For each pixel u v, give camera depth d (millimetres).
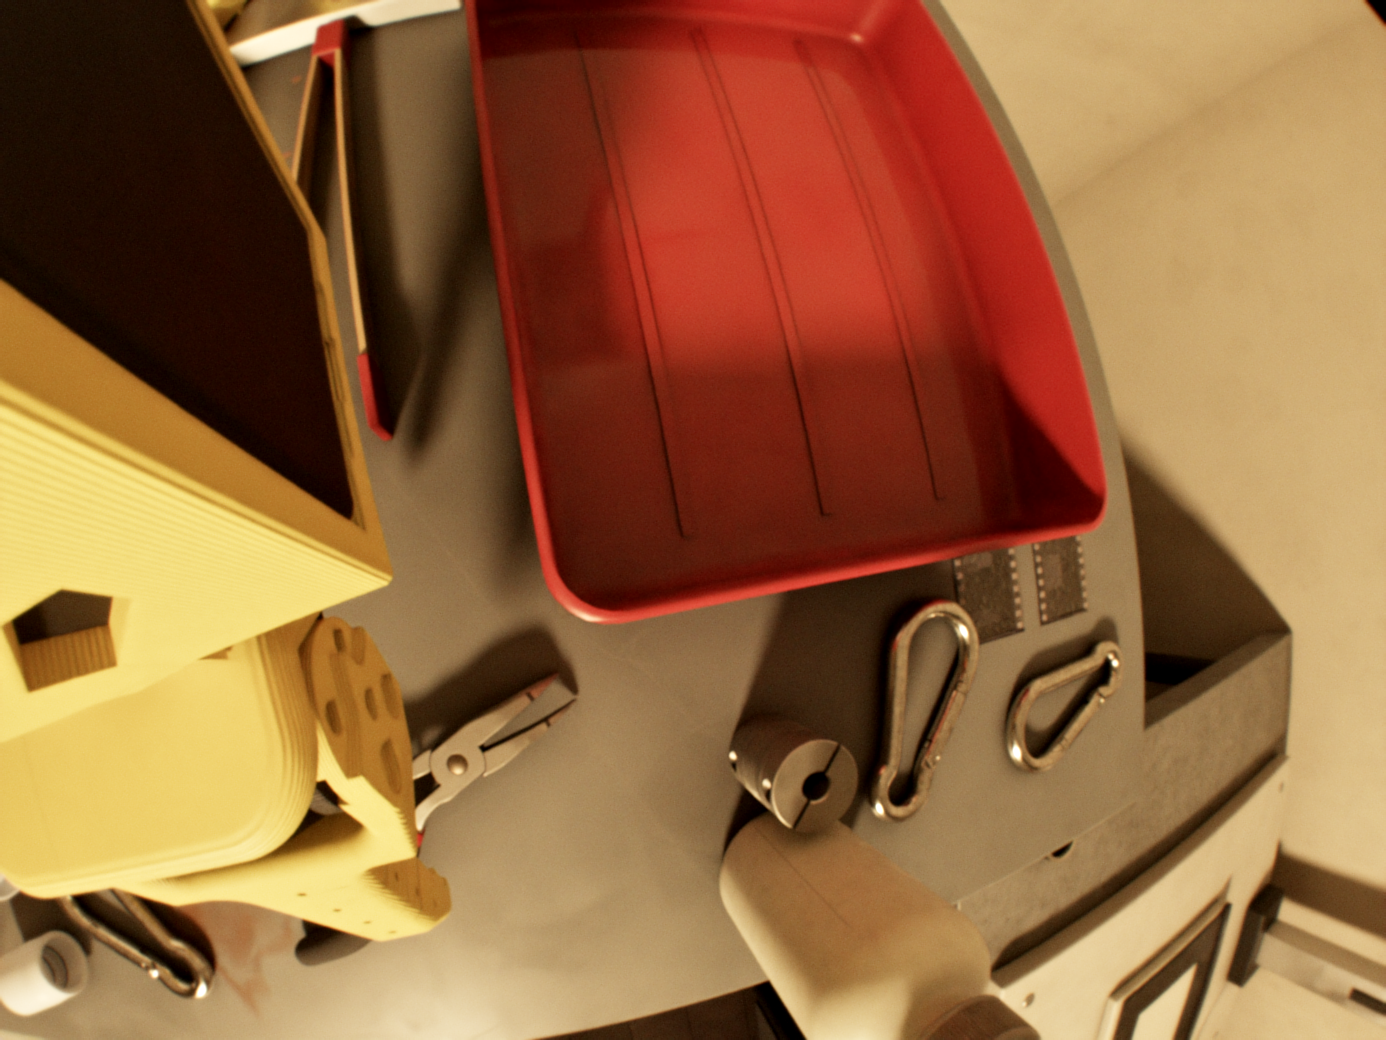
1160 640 617
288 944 153
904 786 186
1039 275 137
